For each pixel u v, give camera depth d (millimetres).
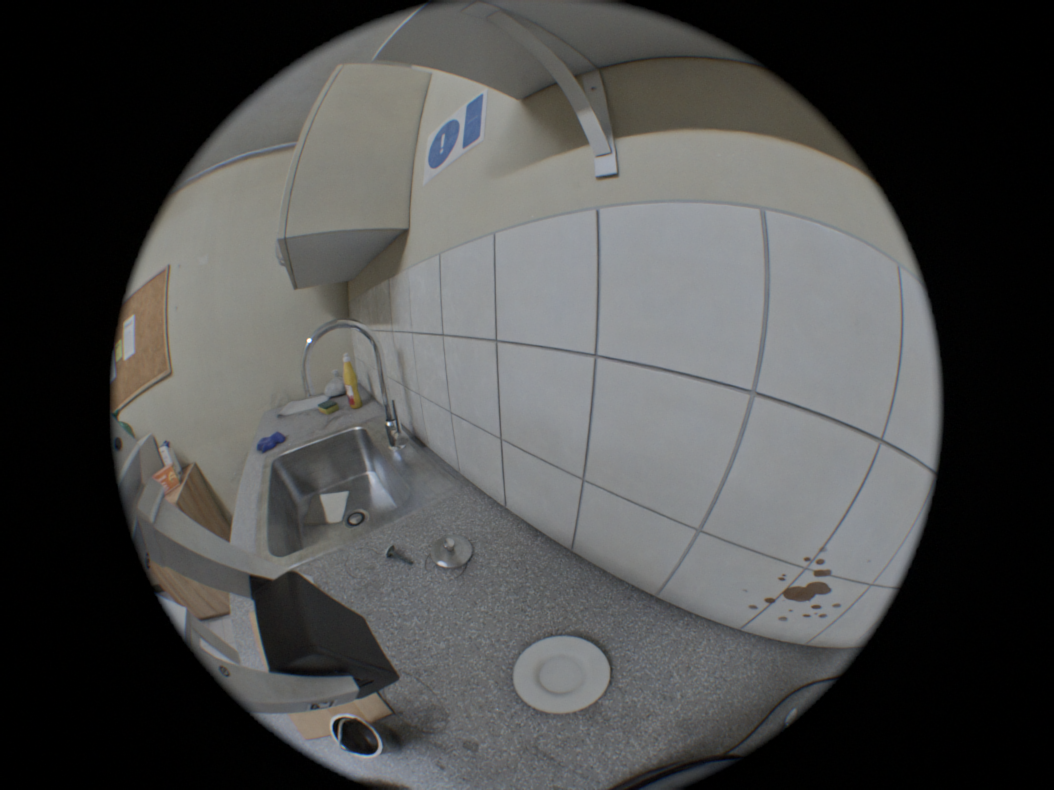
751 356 145
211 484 598
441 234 378
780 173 65
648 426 226
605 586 297
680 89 69
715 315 157
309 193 258
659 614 237
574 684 162
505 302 310
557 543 380
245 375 753
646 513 250
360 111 208
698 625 203
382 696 119
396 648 192
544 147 199
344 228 351
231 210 351
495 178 262
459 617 253
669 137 115
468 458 499
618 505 275
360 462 777
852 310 65
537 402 321
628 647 202
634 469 249
